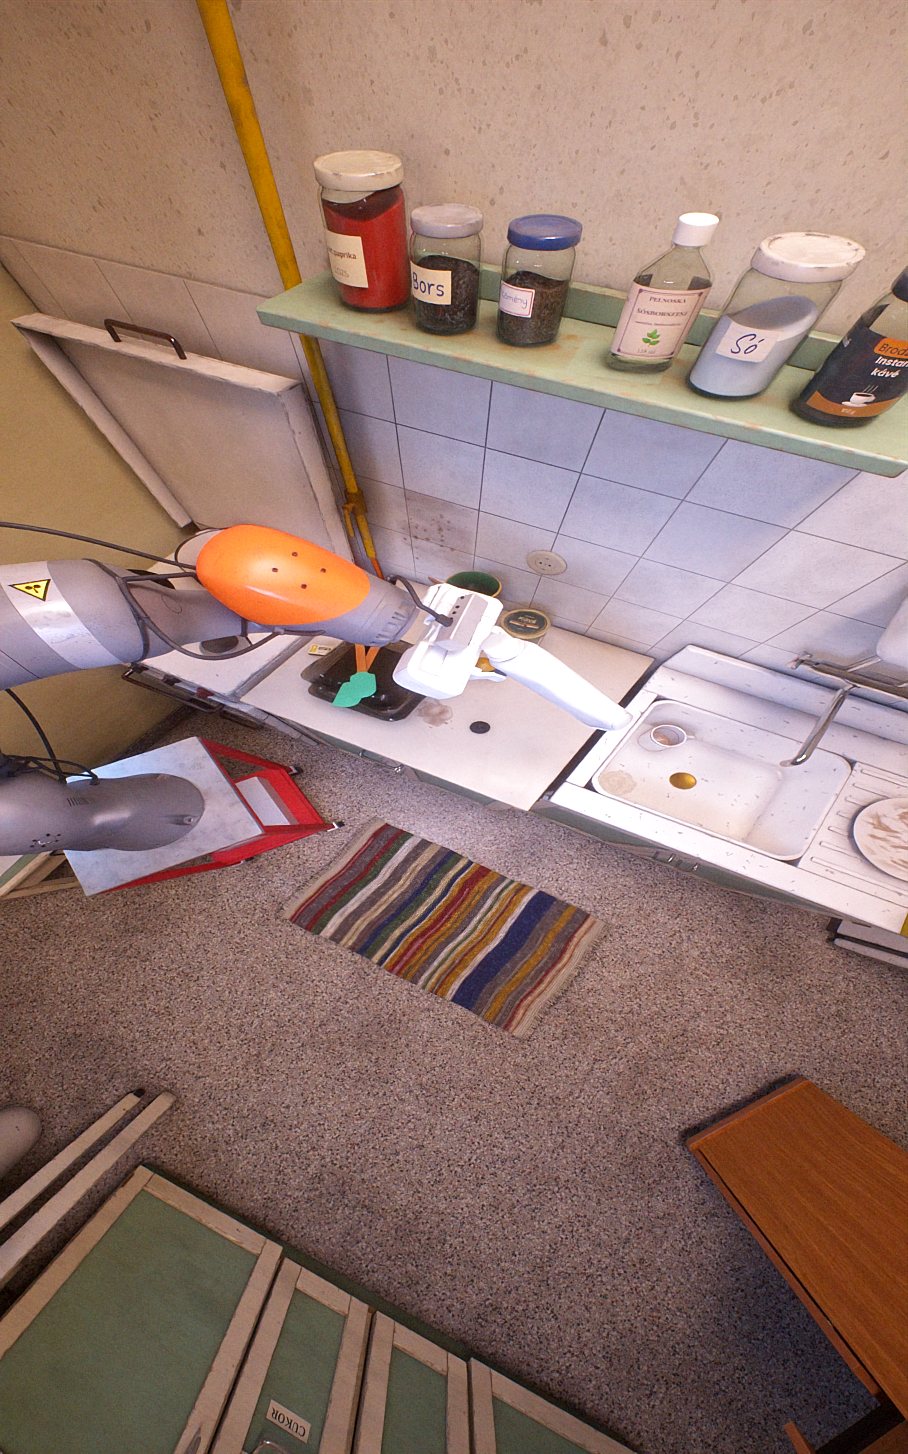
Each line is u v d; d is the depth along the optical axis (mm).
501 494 785
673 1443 1145
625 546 791
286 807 1557
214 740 1896
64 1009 1514
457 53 356
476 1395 1072
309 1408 944
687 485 633
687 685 1080
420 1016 1508
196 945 1591
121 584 396
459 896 1652
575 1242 1291
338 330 484
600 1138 1383
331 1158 1363
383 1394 1008
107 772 1063
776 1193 1092
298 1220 1309
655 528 727
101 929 1611
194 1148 1372
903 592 665
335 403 733
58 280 710
